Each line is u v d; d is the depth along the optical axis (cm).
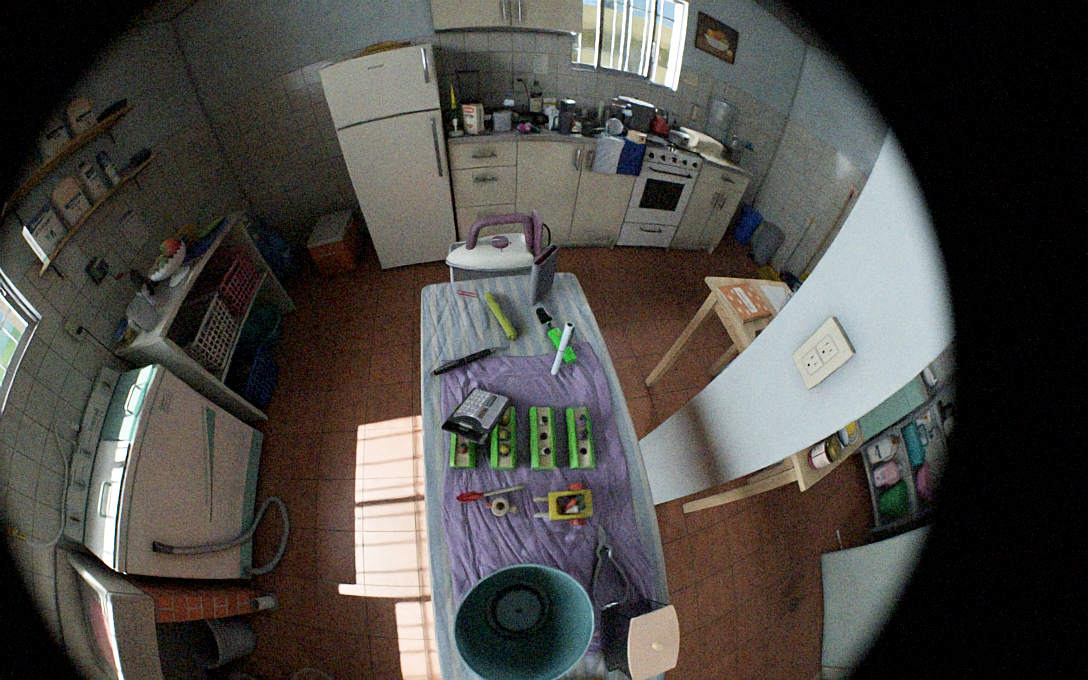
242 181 164.9
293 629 92.8
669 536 104.6
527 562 37.6
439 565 38.4
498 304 60.3
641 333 161.3
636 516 39.1
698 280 183.1
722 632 72.4
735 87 98.7
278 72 103.4
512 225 181.2
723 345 152.4
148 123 63.8
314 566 110.1
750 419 46.0
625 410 48.3
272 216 200.2
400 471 132.7
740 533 96.5
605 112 137.1
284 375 165.6
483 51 115.9
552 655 25.9
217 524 93.1
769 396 40.4
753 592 78.1
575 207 169.2
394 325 177.2
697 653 70.5
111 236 66.7
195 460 90.1
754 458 44.1
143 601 37.1
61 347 45.4
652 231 179.4
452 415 46.1
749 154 147.5
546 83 134.9
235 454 116.7
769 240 169.8
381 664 86.3
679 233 181.9
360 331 177.3
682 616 83.3
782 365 36.5
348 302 191.7
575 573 35.9
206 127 112.2
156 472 68.2
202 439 96.6
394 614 99.2
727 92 105.7
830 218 102.6
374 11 83.7
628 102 125.0
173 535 67.4
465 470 45.6
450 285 66.5
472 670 22.7
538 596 33.9
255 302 178.4
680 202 158.8
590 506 37.7
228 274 120.9
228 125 122.2
